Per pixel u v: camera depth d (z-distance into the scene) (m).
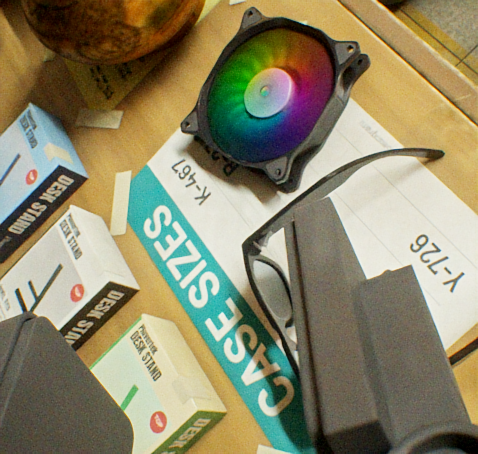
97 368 0.538
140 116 0.646
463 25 1.515
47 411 0.096
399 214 0.483
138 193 0.620
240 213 0.555
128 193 0.626
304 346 0.073
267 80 0.550
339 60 0.514
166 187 0.605
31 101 0.741
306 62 0.540
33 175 0.643
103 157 0.658
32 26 0.599
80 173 0.651
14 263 0.623
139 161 0.631
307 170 0.532
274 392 0.496
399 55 0.520
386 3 1.575
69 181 0.651
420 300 0.081
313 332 0.073
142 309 0.582
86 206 0.652
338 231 0.088
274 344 0.507
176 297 0.567
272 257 0.528
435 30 1.548
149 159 0.625
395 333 0.079
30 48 0.768
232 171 0.571
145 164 0.626
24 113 0.675
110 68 0.687
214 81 0.587
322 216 0.088
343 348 0.069
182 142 0.609
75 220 0.596
